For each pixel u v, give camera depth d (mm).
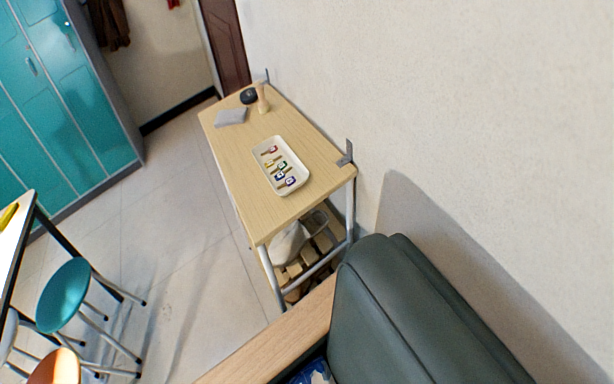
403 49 383
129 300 1356
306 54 669
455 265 454
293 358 551
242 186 667
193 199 1793
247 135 806
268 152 727
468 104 318
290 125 803
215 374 539
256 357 554
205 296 1323
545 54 211
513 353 380
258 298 1282
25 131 1450
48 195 1729
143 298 1355
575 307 258
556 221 256
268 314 1225
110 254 1590
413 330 318
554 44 199
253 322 1209
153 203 1836
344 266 410
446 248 462
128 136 1955
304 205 598
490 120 297
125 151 1992
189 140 2282
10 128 1378
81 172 1831
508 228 324
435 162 414
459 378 272
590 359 252
